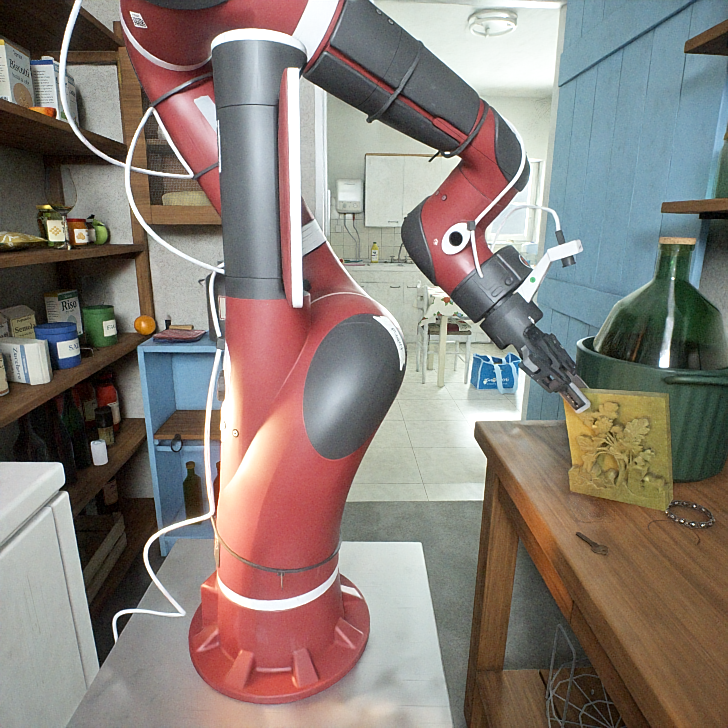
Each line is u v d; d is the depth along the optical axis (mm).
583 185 1641
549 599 1758
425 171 5342
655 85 1248
